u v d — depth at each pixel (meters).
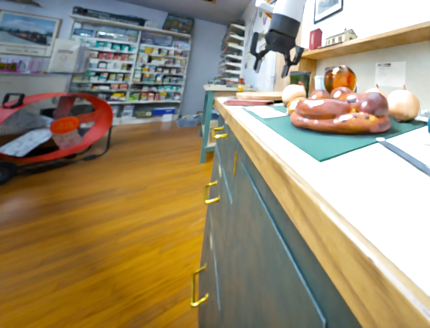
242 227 0.288
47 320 0.620
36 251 0.859
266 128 0.292
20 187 1.336
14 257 0.827
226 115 0.466
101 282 0.740
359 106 0.273
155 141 2.423
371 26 0.839
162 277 0.768
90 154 1.944
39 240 0.916
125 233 0.977
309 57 1.066
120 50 3.457
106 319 0.628
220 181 0.533
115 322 0.621
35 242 0.905
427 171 0.152
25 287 0.713
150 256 0.856
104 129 1.942
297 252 0.157
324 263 0.101
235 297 0.274
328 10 1.149
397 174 0.154
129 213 1.122
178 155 2.005
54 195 1.262
